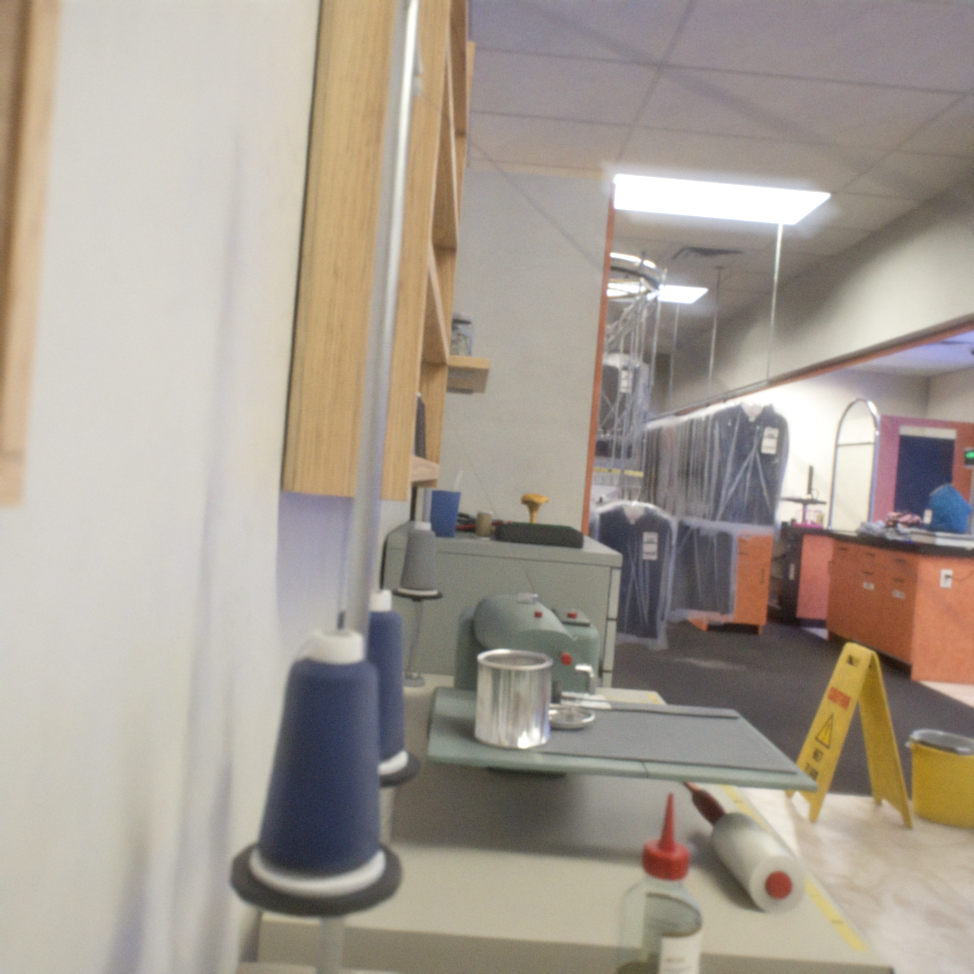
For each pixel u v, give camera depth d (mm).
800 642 7150
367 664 429
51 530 326
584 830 938
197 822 555
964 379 10093
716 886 830
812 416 10844
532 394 2391
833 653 6752
